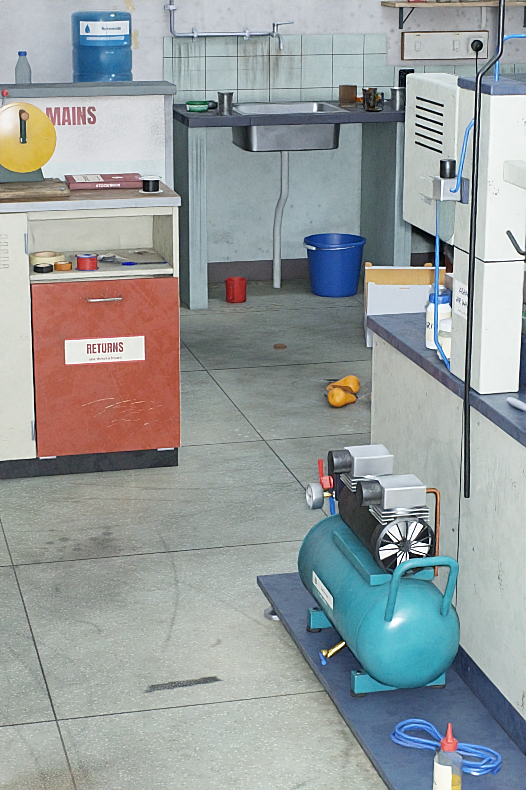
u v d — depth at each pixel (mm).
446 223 3623
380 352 3976
